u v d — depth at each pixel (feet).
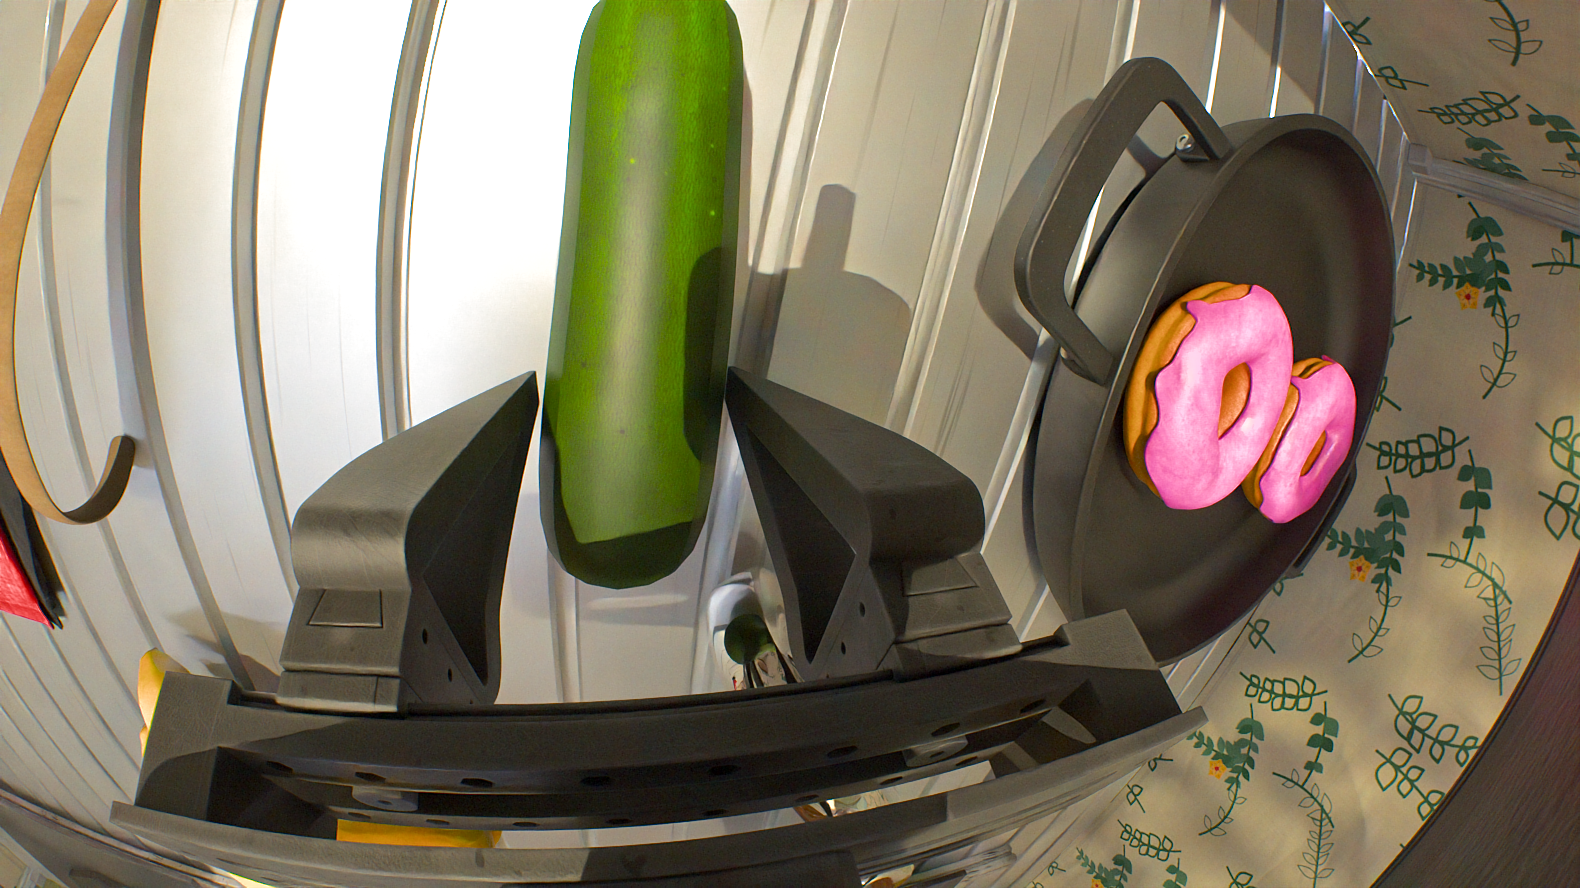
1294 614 1.210
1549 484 0.511
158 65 0.204
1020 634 0.940
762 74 0.434
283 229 0.352
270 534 0.471
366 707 0.168
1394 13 0.389
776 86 0.443
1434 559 0.813
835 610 0.309
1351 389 0.728
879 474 0.285
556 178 0.428
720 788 0.255
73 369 0.277
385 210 0.391
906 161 0.509
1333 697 1.038
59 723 0.394
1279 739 1.173
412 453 0.257
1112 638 0.262
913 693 0.226
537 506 0.568
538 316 0.481
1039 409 0.703
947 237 0.583
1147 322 0.494
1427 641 0.798
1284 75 0.553
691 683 0.807
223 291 0.347
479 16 0.332
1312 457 0.831
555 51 0.372
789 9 0.407
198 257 0.320
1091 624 0.267
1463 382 0.740
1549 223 0.430
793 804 0.279
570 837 0.872
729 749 0.196
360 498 0.209
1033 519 0.796
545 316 0.483
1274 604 1.281
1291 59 0.541
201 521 0.427
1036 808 0.211
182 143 0.259
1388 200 0.761
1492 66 0.299
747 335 0.592
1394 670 0.875
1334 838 0.899
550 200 0.436
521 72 0.372
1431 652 0.781
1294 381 0.742
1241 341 0.561
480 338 0.472
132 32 0.166
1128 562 0.898
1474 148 0.520
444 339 0.460
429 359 0.463
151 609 0.432
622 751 0.187
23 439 0.170
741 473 0.634
